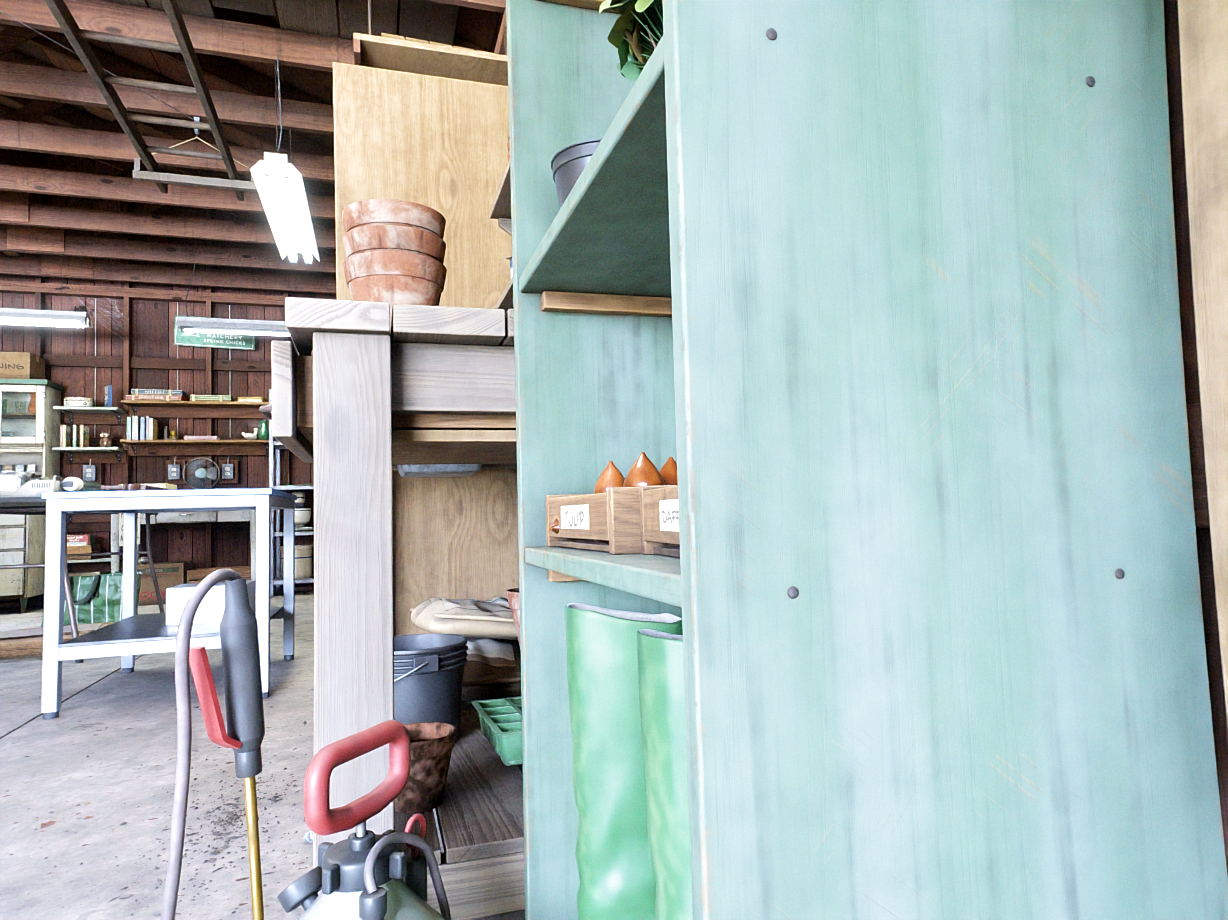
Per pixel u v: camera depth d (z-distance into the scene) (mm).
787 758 436
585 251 802
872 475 464
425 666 1384
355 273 1215
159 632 2781
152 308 6872
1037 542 494
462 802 1149
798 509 448
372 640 946
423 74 2649
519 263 947
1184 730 516
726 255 446
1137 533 517
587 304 948
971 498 482
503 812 1106
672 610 973
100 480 6595
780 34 465
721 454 437
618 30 809
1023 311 503
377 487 959
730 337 443
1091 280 520
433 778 1119
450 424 1070
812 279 461
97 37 2867
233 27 3452
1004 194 505
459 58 2562
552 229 766
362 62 2575
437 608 1864
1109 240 527
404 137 2454
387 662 949
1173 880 505
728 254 446
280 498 3100
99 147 4371
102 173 6835
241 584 637
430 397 1022
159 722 2468
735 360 443
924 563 470
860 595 456
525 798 909
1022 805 478
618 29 808
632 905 766
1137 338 528
